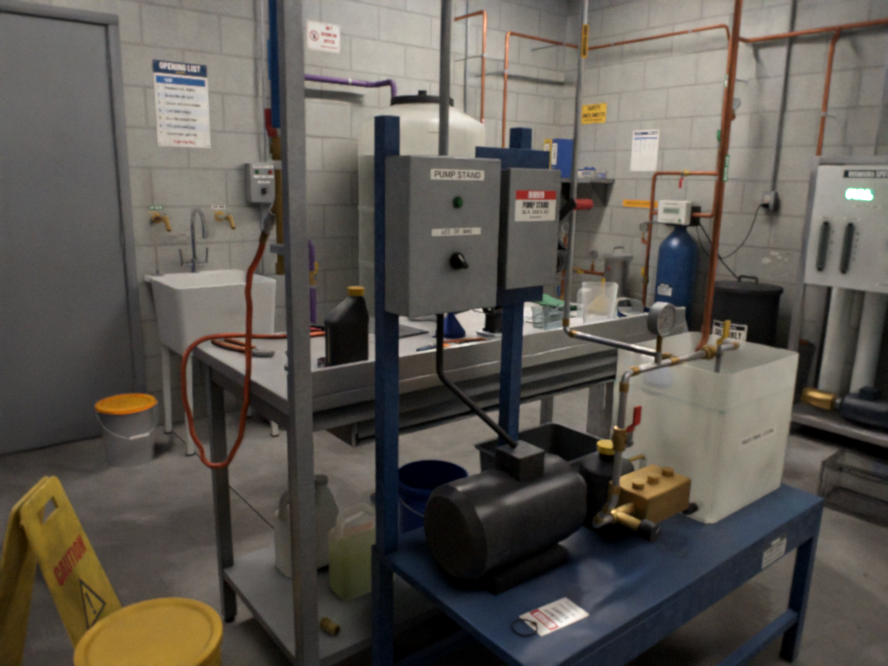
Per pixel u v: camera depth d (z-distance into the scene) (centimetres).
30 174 317.8
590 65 501.4
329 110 406.7
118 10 327.4
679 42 442.4
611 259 470.1
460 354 173.2
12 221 316.8
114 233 345.7
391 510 153.9
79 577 170.9
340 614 185.0
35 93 312.8
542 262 156.0
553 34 507.6
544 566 149.0
